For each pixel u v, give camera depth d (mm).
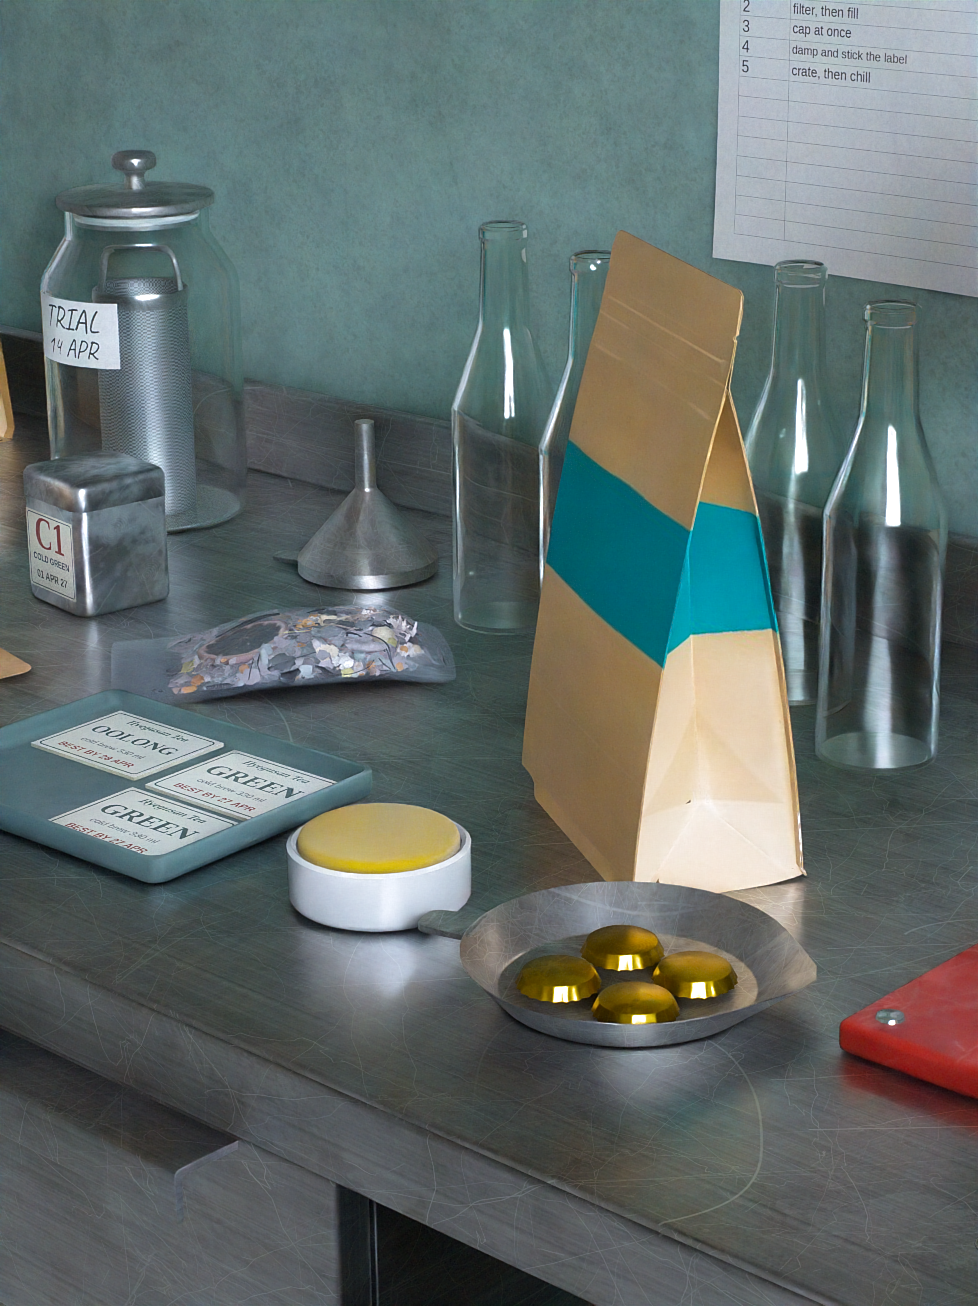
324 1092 1065
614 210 1648
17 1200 1243
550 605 1314
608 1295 985
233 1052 1098
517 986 1125
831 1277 925
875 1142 1011
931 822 1296
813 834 1284
